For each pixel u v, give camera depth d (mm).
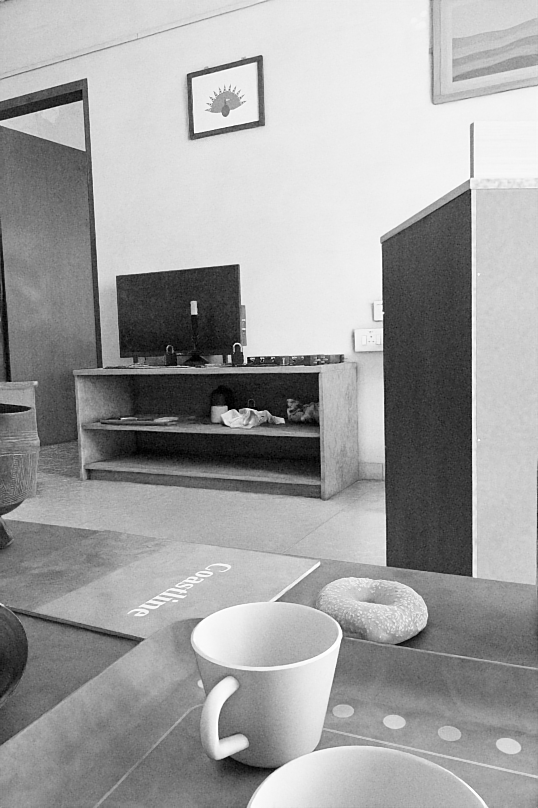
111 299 3564
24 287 4235
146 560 646
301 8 2936
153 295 3257
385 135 2823
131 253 3476
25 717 380
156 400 3461
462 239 972
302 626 369
